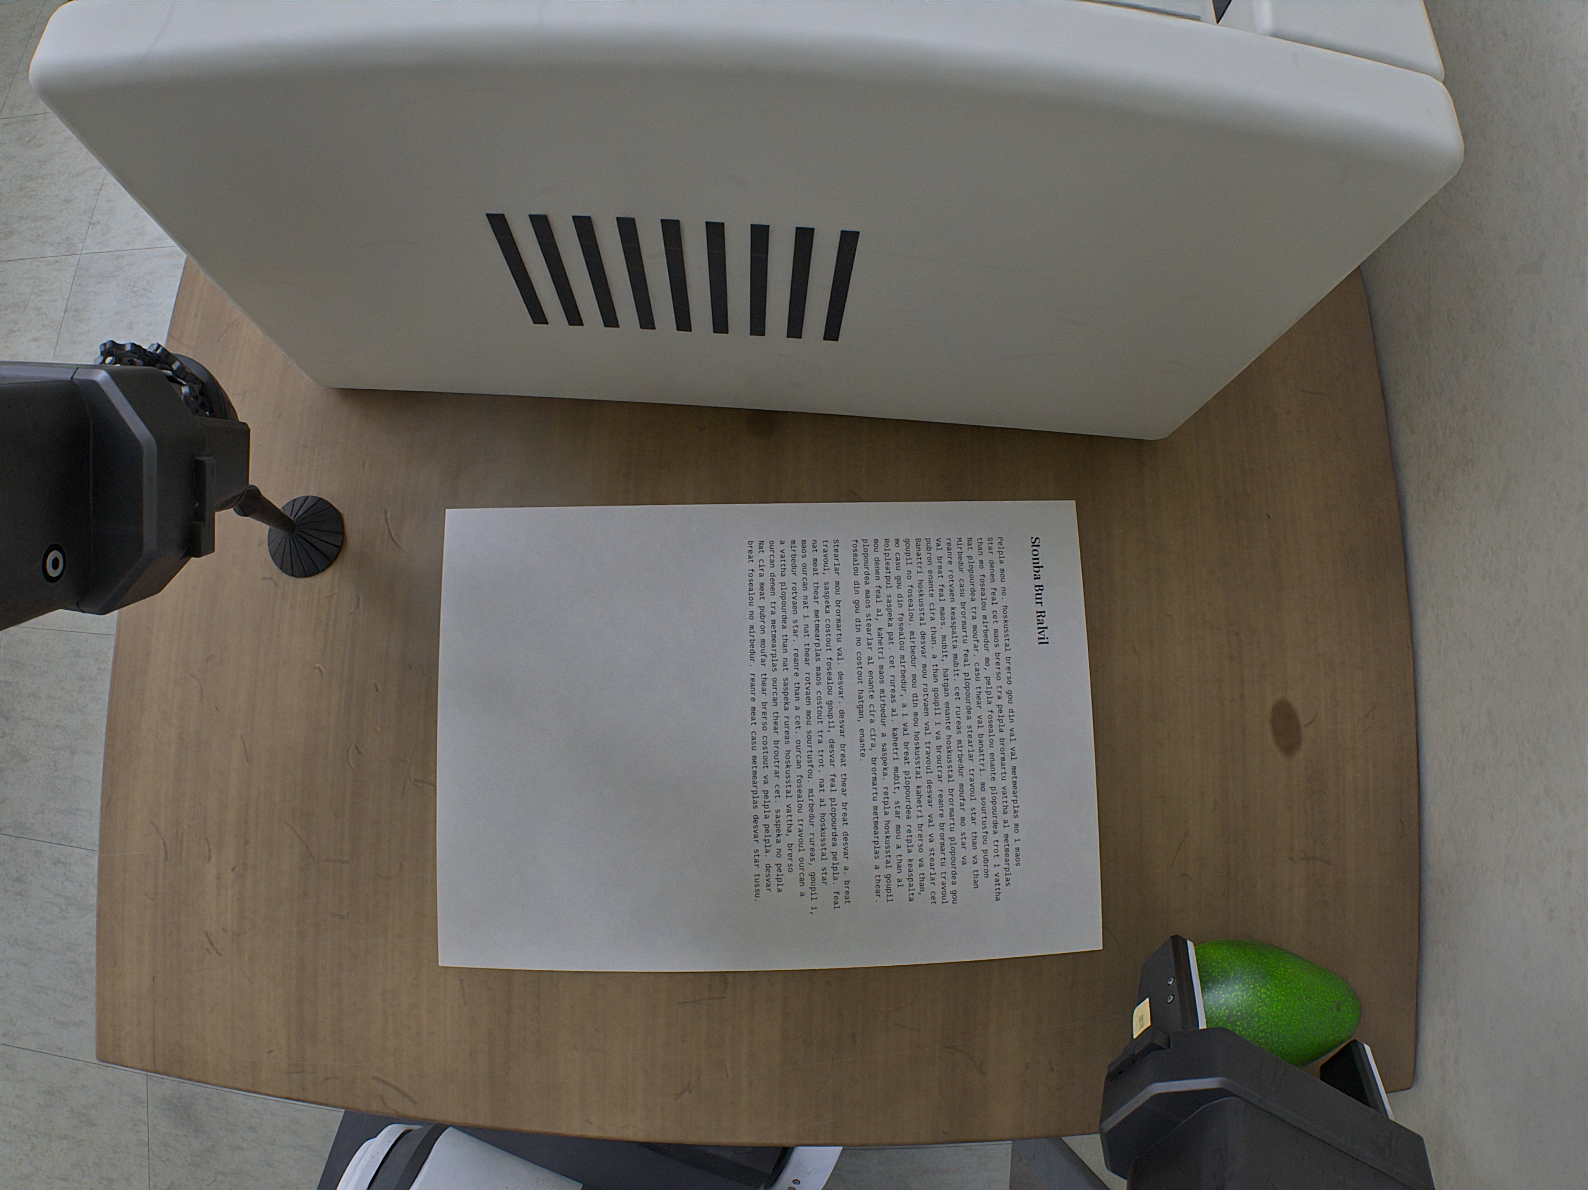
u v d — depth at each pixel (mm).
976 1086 355
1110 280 282
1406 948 371
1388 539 412
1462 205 367
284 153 234
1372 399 428
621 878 368
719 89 211
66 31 198
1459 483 378
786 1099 351
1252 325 299
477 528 397
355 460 402
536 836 370
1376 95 206
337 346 356
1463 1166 320
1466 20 348
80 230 1402
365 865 365
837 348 342
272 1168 1101
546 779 375
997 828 378
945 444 413
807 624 393
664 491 404
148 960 349
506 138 231
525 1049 352
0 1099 1090
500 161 240
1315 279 267
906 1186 1139
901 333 327
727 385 380
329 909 360
